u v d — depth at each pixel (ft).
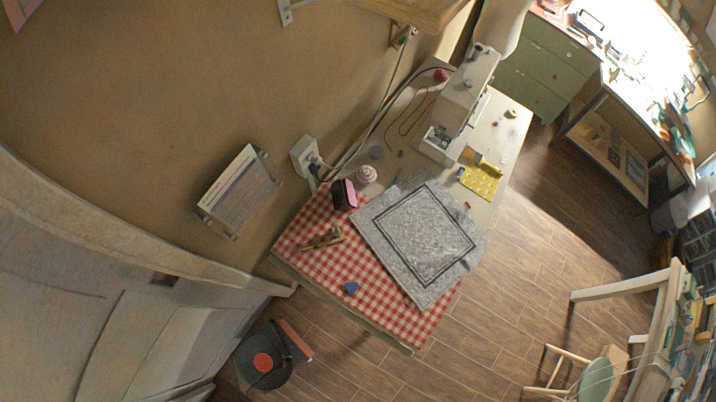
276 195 2.417
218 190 1.491
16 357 0.444
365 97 2.902
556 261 5.078
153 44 0.754
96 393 1.318
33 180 0.485
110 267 1.259
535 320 4.641
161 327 2.084
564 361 4.248
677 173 3.856
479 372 4.326
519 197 5.625
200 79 1.067
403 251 2.761
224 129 1.405
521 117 3.449
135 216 1.110
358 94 2.701
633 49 3.681
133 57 0.710
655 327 2.033
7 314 0.453
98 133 0.735
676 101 2.874
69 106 0.562
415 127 3.327
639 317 4.378
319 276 2.681
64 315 0.949
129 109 0.820
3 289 0.448
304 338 4.613
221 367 4.331
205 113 1.216
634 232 5.264
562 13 4.256
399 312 2.554
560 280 4.920
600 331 4.402
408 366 4.426
